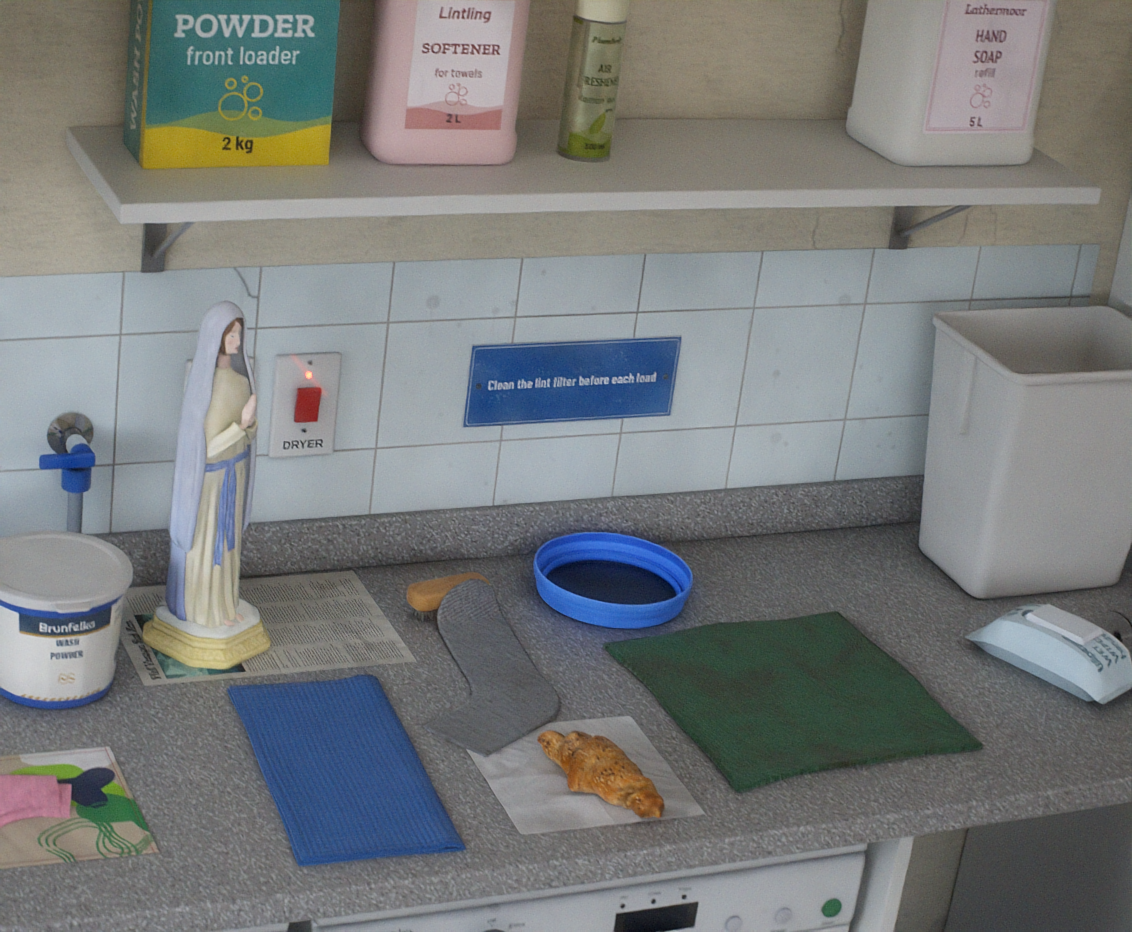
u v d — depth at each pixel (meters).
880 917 2.593
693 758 2.546
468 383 2.813
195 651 2.595
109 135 2.493
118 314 2.616
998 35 2.683
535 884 2.345
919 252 2.981
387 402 2.787
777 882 2.545
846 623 2.846
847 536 3.074
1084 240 3.073
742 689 2.681
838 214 2.915
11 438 2.627
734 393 2.963
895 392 3.055
